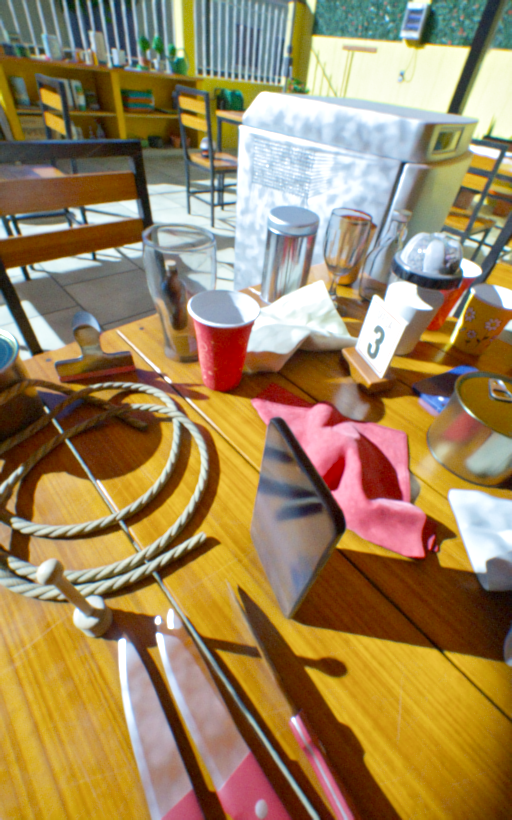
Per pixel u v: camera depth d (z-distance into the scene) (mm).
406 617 278
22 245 739
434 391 474
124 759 203
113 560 281
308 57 5607
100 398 397
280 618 264
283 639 255
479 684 248
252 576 284
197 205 3324
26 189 701
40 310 1774
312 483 165
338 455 335
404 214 562
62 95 1706
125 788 195
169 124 4865
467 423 348
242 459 367
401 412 447
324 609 272
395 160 944
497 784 212
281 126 1065
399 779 209
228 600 269
